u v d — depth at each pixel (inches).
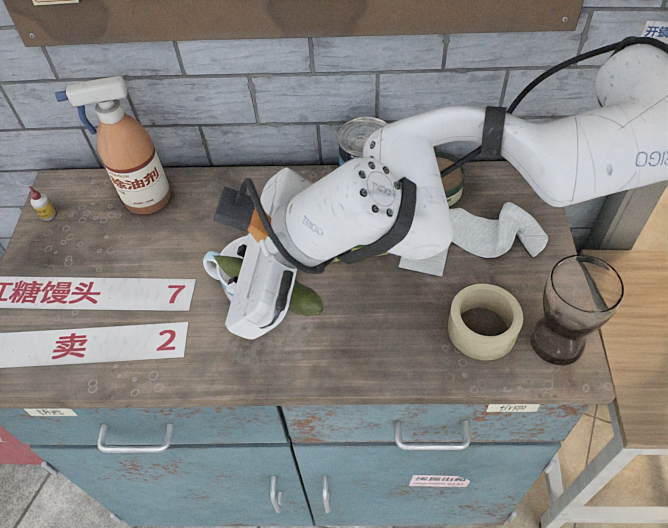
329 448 38.99
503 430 36.26
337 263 36.69
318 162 42.74
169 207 39.79
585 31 34.41
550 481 54.24
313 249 23.57
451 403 32.04
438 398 31.54
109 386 32.44
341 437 37.40
